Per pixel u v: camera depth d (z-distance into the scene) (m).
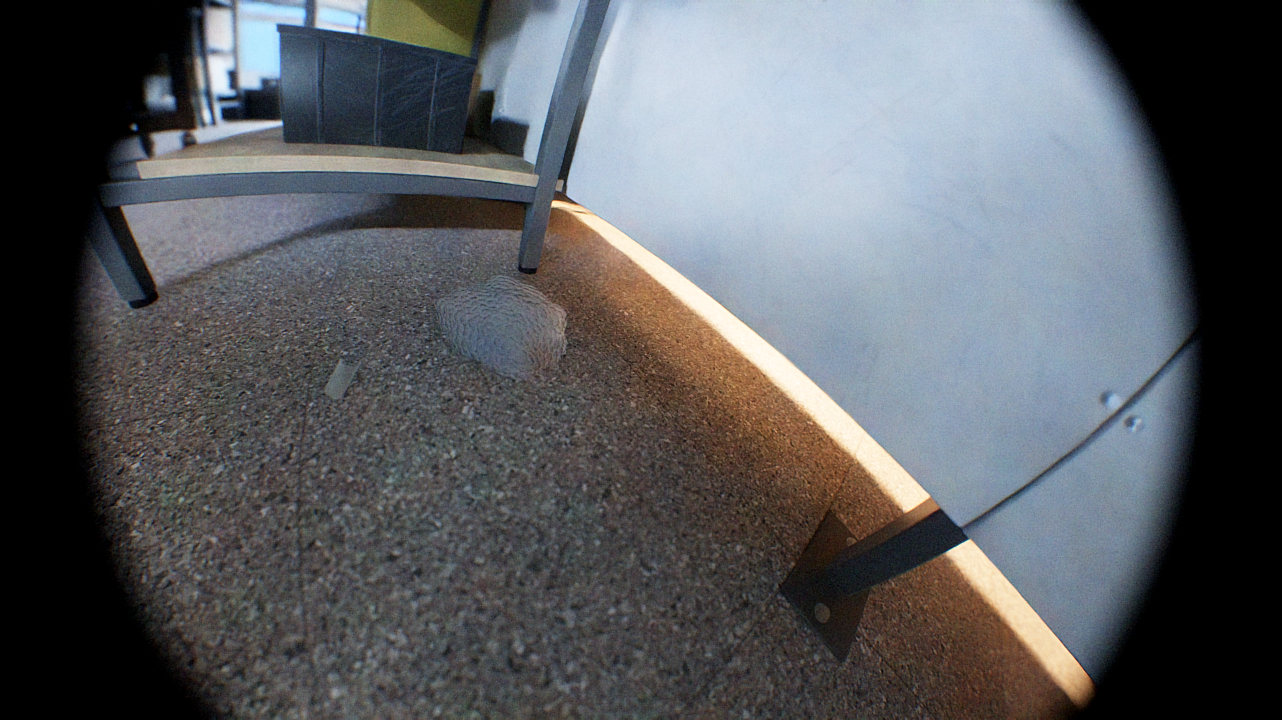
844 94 0.168
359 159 0.269
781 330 0.259
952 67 0.107
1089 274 0.080
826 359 0.230
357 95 0.277
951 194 0.135
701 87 0.263
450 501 0.210
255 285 0.267
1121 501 0.065
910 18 0.112
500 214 0.800
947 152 0.129
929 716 0.138
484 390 0.312
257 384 0.189
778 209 0.238
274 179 0.212
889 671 0.177
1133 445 0.063
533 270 0.559
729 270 0.290
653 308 0.623
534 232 0.507
